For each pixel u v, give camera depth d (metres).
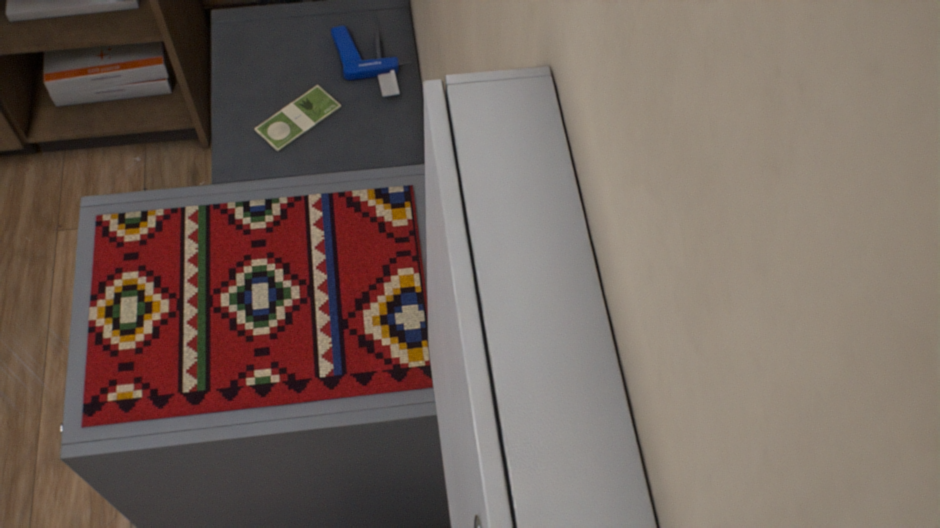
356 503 1.794
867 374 0.239
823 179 0.251
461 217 0.536
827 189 0.250
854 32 0.228
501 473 0.463
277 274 1.545
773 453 0.304
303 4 1.998
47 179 2.486
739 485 0.338
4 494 2.073
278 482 1.621
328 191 1.632
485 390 0.484
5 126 2.337
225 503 1.687
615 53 0.443
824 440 0.267
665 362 0.414
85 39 2.177
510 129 0.565
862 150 0.230
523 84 0.582
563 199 0.541
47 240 2.394
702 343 0.362
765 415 0.308
